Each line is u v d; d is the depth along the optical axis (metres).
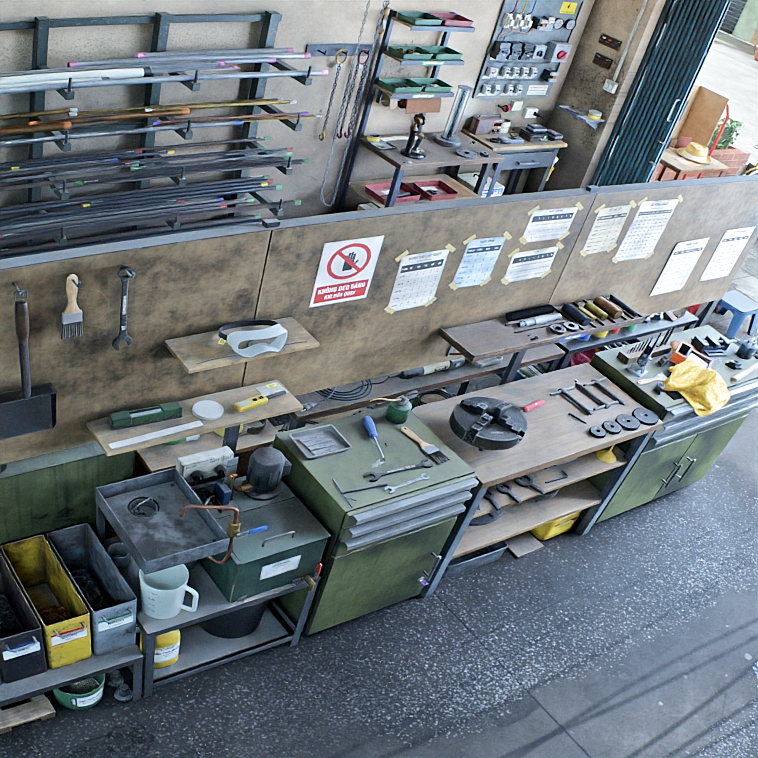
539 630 3.572
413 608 3.558
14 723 2.768
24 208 4.275
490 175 6.116
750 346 3.934
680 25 5.054
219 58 4.180
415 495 2.917
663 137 5.407
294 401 2.761
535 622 3.603
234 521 2.565
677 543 4.119
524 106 5.775
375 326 2.893
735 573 4.021
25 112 4.059
